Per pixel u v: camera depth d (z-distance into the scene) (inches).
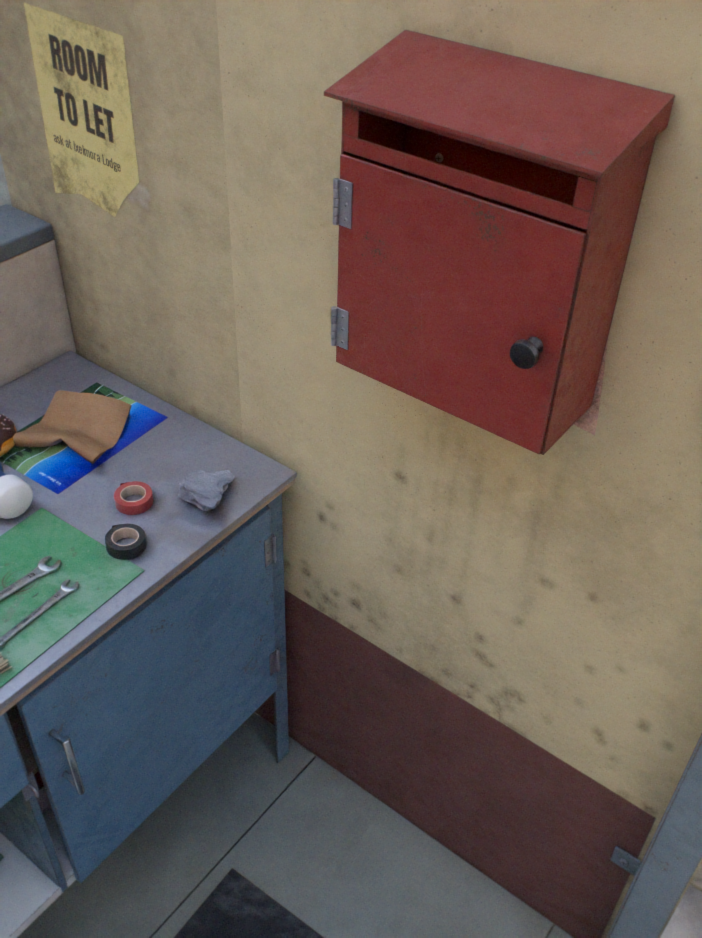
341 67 40.91
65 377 63.94
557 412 38.10
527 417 38.21
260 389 56.31
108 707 51.98
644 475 41.99
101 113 52.36
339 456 54.88
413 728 65.19
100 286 61.33
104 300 61.88
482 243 35.24
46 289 62.85
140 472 56.56
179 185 51.45
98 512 53.76
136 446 58.46
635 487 42.65
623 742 52.19
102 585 49.37
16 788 47.75
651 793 52.93
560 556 47.84
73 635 46.85
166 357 60.78
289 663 71.55
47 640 46.46
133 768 56.95
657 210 35.37
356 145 36.80
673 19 31.62
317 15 40.31
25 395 62.22
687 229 35.02
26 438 56.86
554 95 33.59
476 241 35.36
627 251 36.76
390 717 66.36
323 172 44.59
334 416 53.30
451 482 50.07
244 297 52.87
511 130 32.41
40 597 48.60
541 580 49.62
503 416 38.99
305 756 76.63
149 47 47.50
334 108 42.27
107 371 64.63
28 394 62.31
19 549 51.21
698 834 48.44
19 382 63.33
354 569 59.83
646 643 47.21
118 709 52.89
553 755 56.76
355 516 56.89
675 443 40.13
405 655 61.22
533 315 35.47
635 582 45.58
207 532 52.77
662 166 34.40
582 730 53.88
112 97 51.11
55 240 61.85
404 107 34.12
